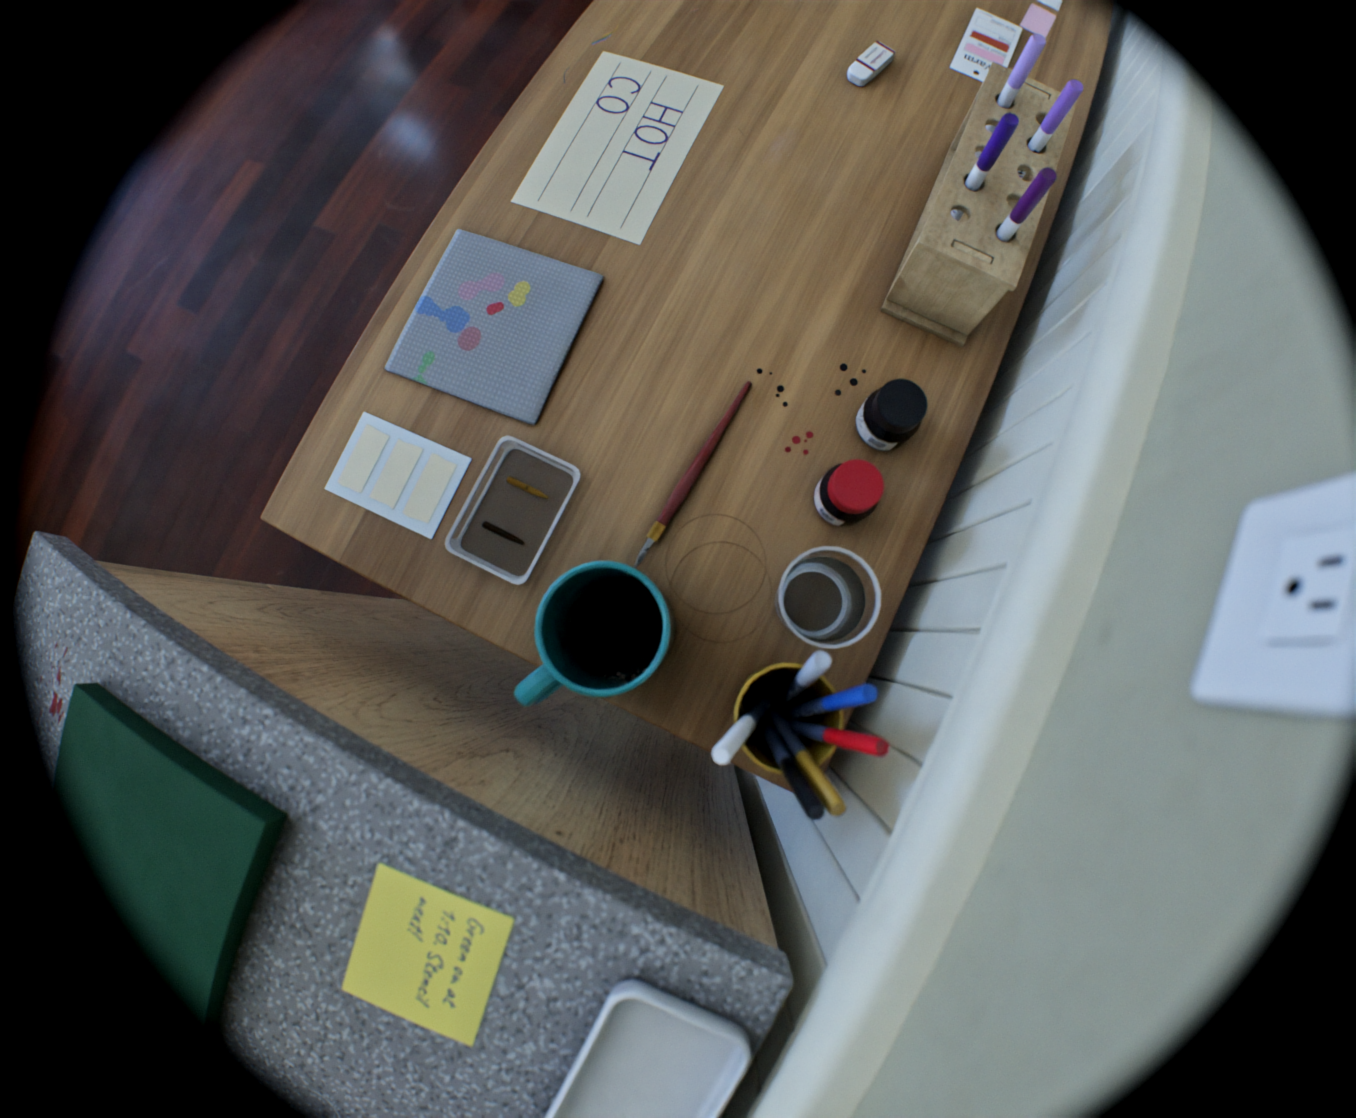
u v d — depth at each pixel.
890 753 0.396
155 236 1.328
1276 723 0.138
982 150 0.411
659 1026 0.277
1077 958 0.166
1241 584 0.166
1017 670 0.252
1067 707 0.236
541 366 0.476
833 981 0.253
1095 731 0.213
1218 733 0.157
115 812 0.273
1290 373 0.181
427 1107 0.272
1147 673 0.199
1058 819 0.209
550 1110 0.264
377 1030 0.278
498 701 0.558
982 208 0.399
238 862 0.271
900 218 0.500
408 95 1.370
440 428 0.475
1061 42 0.532
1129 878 0.164
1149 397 0.267
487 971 0.283
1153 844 0.161
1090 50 0.532
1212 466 0.209
